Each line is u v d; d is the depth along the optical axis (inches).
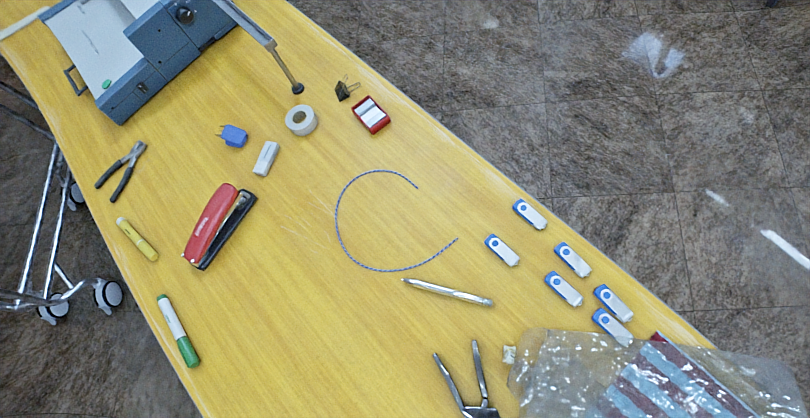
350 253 29.05
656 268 59.71
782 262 56.73
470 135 72.60
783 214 58.97
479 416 23.33
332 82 34.76
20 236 82.99
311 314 27.97
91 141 37.64
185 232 32.01
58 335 72.80
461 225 28.38
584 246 26.49
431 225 28.76
